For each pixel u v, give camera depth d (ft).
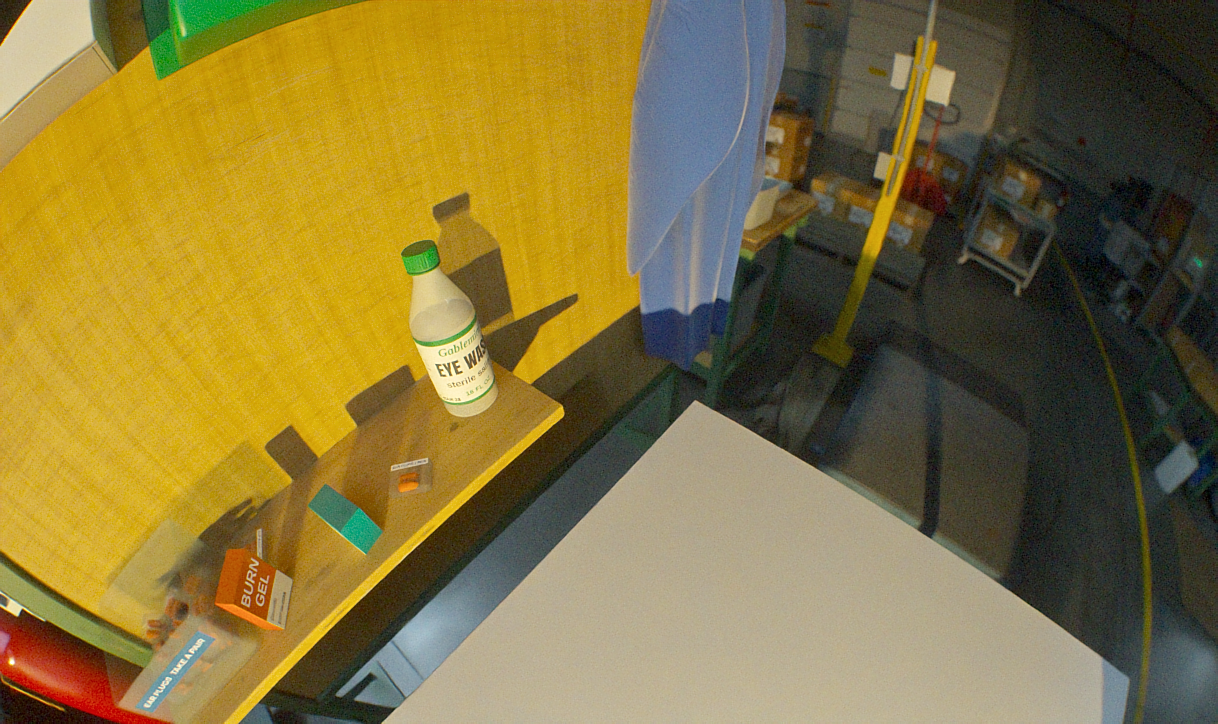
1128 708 2.202
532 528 4.345
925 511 4.115
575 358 2.541
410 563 2.213
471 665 1.227
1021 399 5.472
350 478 1.372
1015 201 6.440
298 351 1.169
